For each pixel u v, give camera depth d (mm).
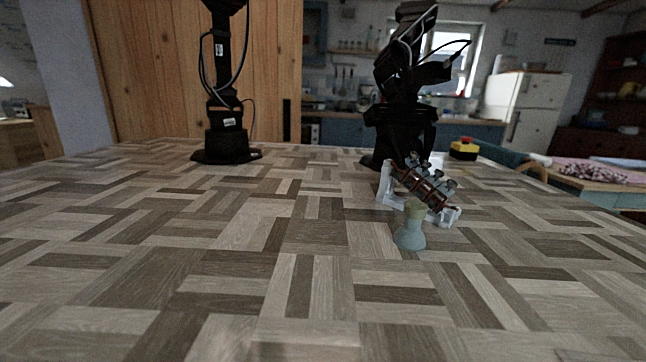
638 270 320
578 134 2935
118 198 442
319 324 222
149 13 1097
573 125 3101
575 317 244
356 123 2672
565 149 3084
